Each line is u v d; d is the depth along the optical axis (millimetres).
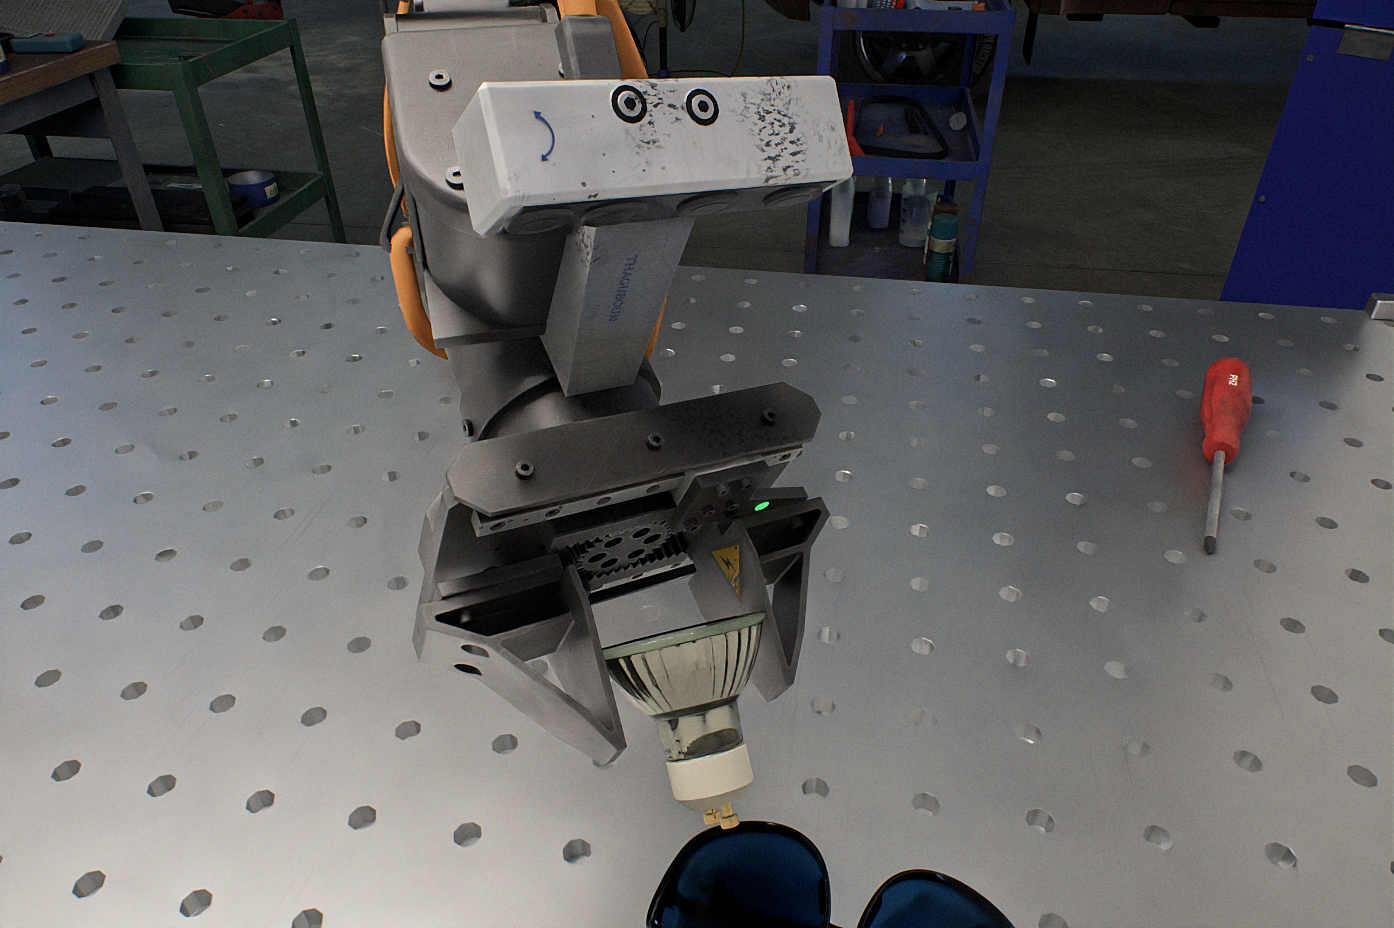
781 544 309
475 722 477
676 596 550
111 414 716
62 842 424
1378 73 1635
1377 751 459
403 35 257
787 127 224
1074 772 450
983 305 855
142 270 931
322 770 454
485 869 412
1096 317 834
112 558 581
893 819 430
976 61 3963
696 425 268
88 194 1992
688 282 899
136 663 511
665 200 215
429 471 653
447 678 501
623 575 309
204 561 578
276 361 780
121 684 499
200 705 487
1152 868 410
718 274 913
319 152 2186
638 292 255
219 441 685
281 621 536
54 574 570
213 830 428
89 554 584
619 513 270
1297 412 706
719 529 291
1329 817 430
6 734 473
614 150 203
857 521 605
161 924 393
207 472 654
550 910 397
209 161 1816
